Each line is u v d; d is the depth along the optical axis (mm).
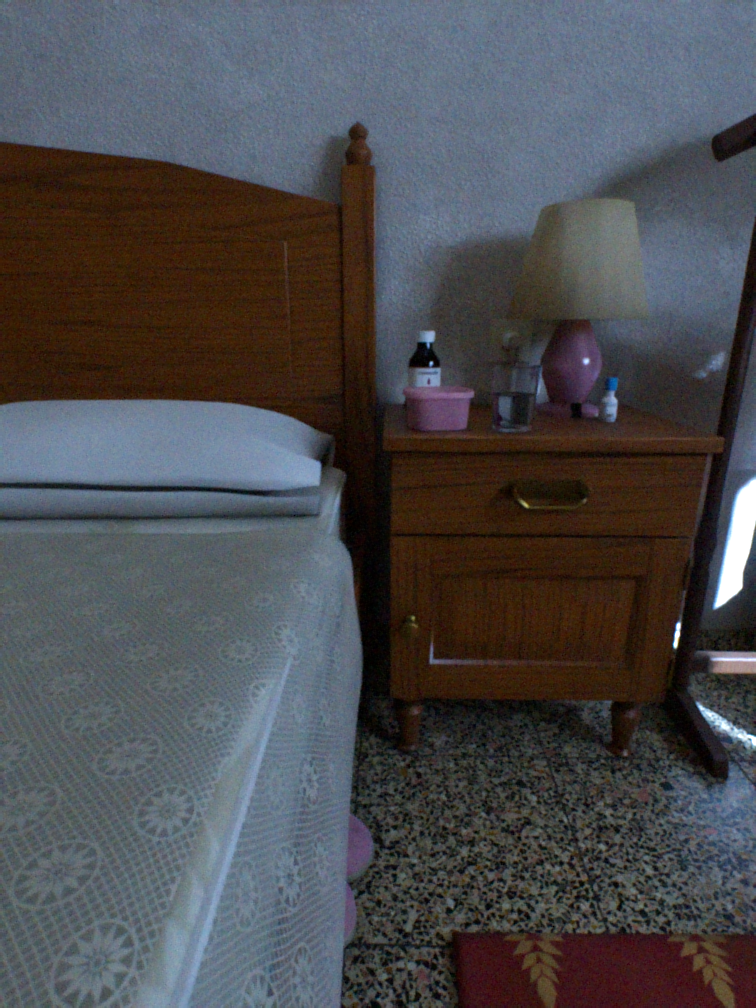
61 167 997
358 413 1104
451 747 1038
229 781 330
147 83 999
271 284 1040
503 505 842
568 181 1029
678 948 693
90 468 731
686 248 1057
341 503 969
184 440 746
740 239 1050
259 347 1074
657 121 997
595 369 953
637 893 771
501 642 912
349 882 780
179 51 984
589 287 859
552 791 940
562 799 924
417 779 965
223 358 1082
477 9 955
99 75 997
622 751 1013
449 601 896
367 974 674
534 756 1016
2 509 749
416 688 940
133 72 995
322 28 969
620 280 861
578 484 827
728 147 857
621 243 859
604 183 1028
